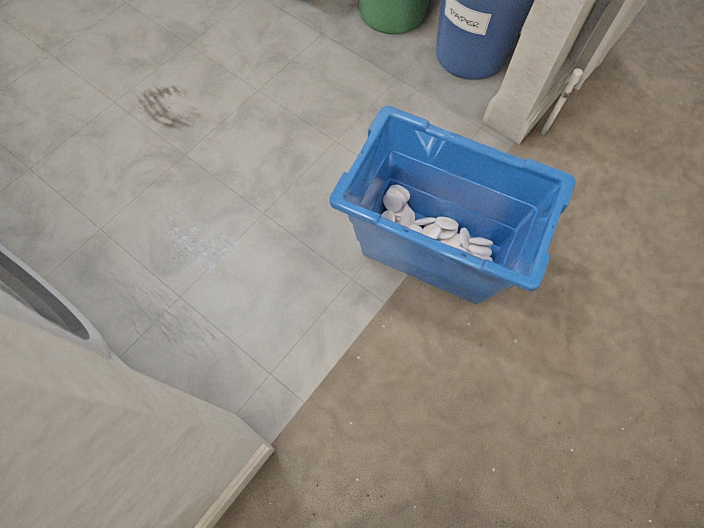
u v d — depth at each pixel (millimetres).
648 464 1033
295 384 1097
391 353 1127
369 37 1536
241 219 1268
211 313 1163
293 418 1067
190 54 1502
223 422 770
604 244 1245
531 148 1366
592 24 1123
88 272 1204
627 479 1021
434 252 979
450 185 1128
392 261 1166
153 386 567
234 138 1373
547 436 1055
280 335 1143
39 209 1276
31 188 1302
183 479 641
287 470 1024
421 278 1182
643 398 1089
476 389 1095
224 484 891
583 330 1152
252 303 1174
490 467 1029
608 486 1016
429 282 1182
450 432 1057
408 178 1176
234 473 906
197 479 703
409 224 1222
